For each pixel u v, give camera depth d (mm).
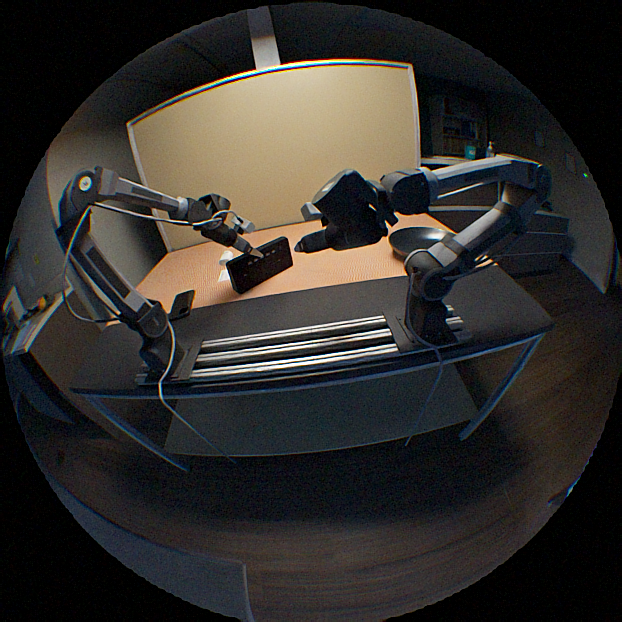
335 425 909
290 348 480
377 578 523
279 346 488
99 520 610
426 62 1643
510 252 1596
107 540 491
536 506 490
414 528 676
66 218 208
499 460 788
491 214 324
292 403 1018
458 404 870
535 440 778
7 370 1018
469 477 781
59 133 366
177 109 746
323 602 447
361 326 507
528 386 1027
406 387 990
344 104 824
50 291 923
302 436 890
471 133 2555
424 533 646
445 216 1410
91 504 687
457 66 1447
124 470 953
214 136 874
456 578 383
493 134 2643
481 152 1292
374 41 1260
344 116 862
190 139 862
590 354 968
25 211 525
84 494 727
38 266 814
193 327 617
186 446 886
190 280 854
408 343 435
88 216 243
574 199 1511
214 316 642
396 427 856
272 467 994
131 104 1087
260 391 488
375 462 950
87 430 1150
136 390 465
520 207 280
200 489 910
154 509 794
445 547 560
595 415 613
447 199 1332
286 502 856
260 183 1050
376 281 661
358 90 775
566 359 1048
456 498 726
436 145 2872
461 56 1044
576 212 1567
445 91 2345
